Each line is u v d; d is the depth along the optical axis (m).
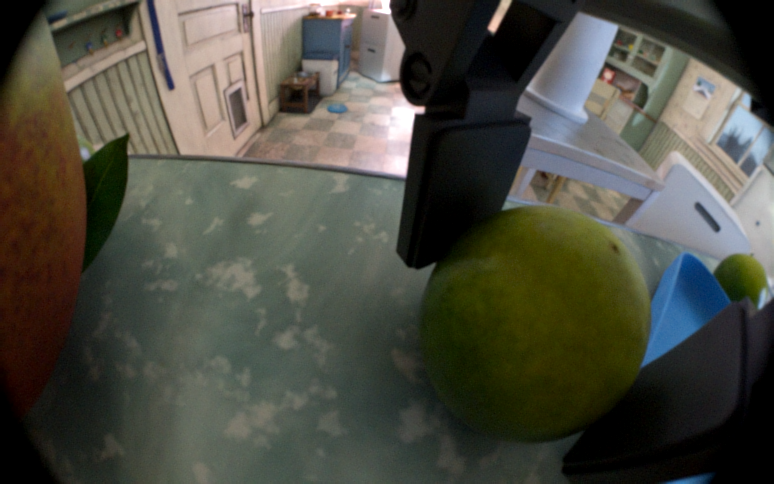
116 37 0.449
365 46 2.723
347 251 0.098
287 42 1.872
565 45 0.239
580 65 0.243
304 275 0.089
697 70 1.013
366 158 1.725
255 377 0.065
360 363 0.072
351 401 0.064
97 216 0.071
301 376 0.067
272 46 1.648
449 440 0.059
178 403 0.054
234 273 0.085
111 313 0.065
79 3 0.236
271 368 0.067
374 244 0.101
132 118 0.685
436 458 0.055
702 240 0.544
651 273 0.110
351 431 0.059
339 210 0.111
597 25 0.194
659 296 0.079
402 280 0.092
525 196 1.690
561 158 0.236
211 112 1.224
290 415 0.059
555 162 0.241
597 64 0.235
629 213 0.299
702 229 0.537
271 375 0.066
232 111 1.457
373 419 0.062
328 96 2.420
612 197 1.967
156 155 0.125
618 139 0.307
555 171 0.250
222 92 1.262
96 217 0.070
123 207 0.097
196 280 0.081
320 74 2.225
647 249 0.124
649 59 1.450
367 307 0.084
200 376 0.061
